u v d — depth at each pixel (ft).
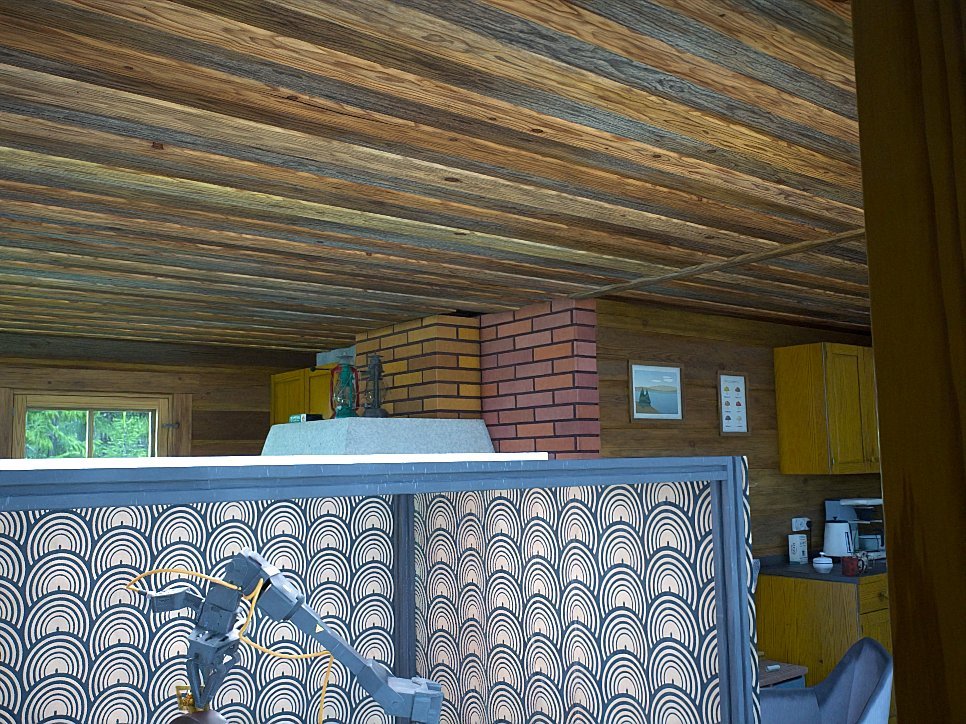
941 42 1.173
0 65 5.529
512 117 6.485
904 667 1.172
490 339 15.313
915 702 1.158
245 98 6.057
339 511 7.491
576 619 6.123
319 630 4.294
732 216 9.274
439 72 5.767
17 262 10.745
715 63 5.715
